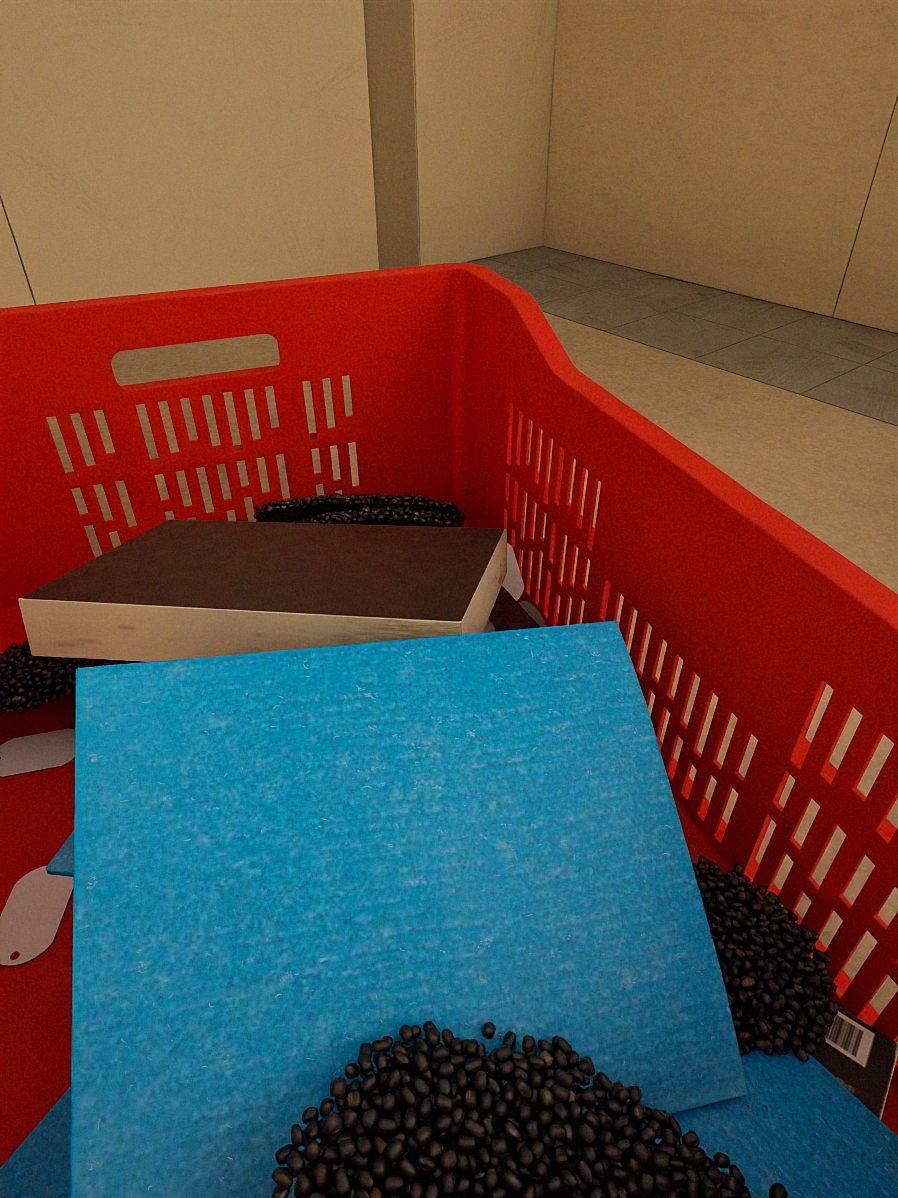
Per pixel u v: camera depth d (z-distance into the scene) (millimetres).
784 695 303
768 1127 241
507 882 250
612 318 1106
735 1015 268
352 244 1196
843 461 741
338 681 269
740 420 820
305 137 1073
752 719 325
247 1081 214
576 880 255
